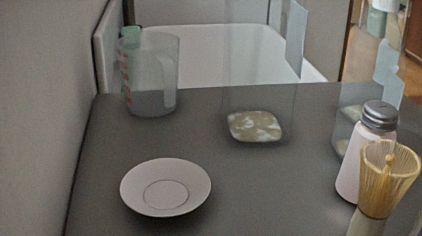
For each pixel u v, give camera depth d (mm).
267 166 446
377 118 336
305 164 450
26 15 276
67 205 386
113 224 358
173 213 353
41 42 322
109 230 351
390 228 354
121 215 370
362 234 302
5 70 233
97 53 613
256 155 465
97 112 554
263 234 352
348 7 1974
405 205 383
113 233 348
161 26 1106
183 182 408
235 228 359
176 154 464
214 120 538
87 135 498
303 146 484
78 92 490
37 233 276
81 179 417
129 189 384
